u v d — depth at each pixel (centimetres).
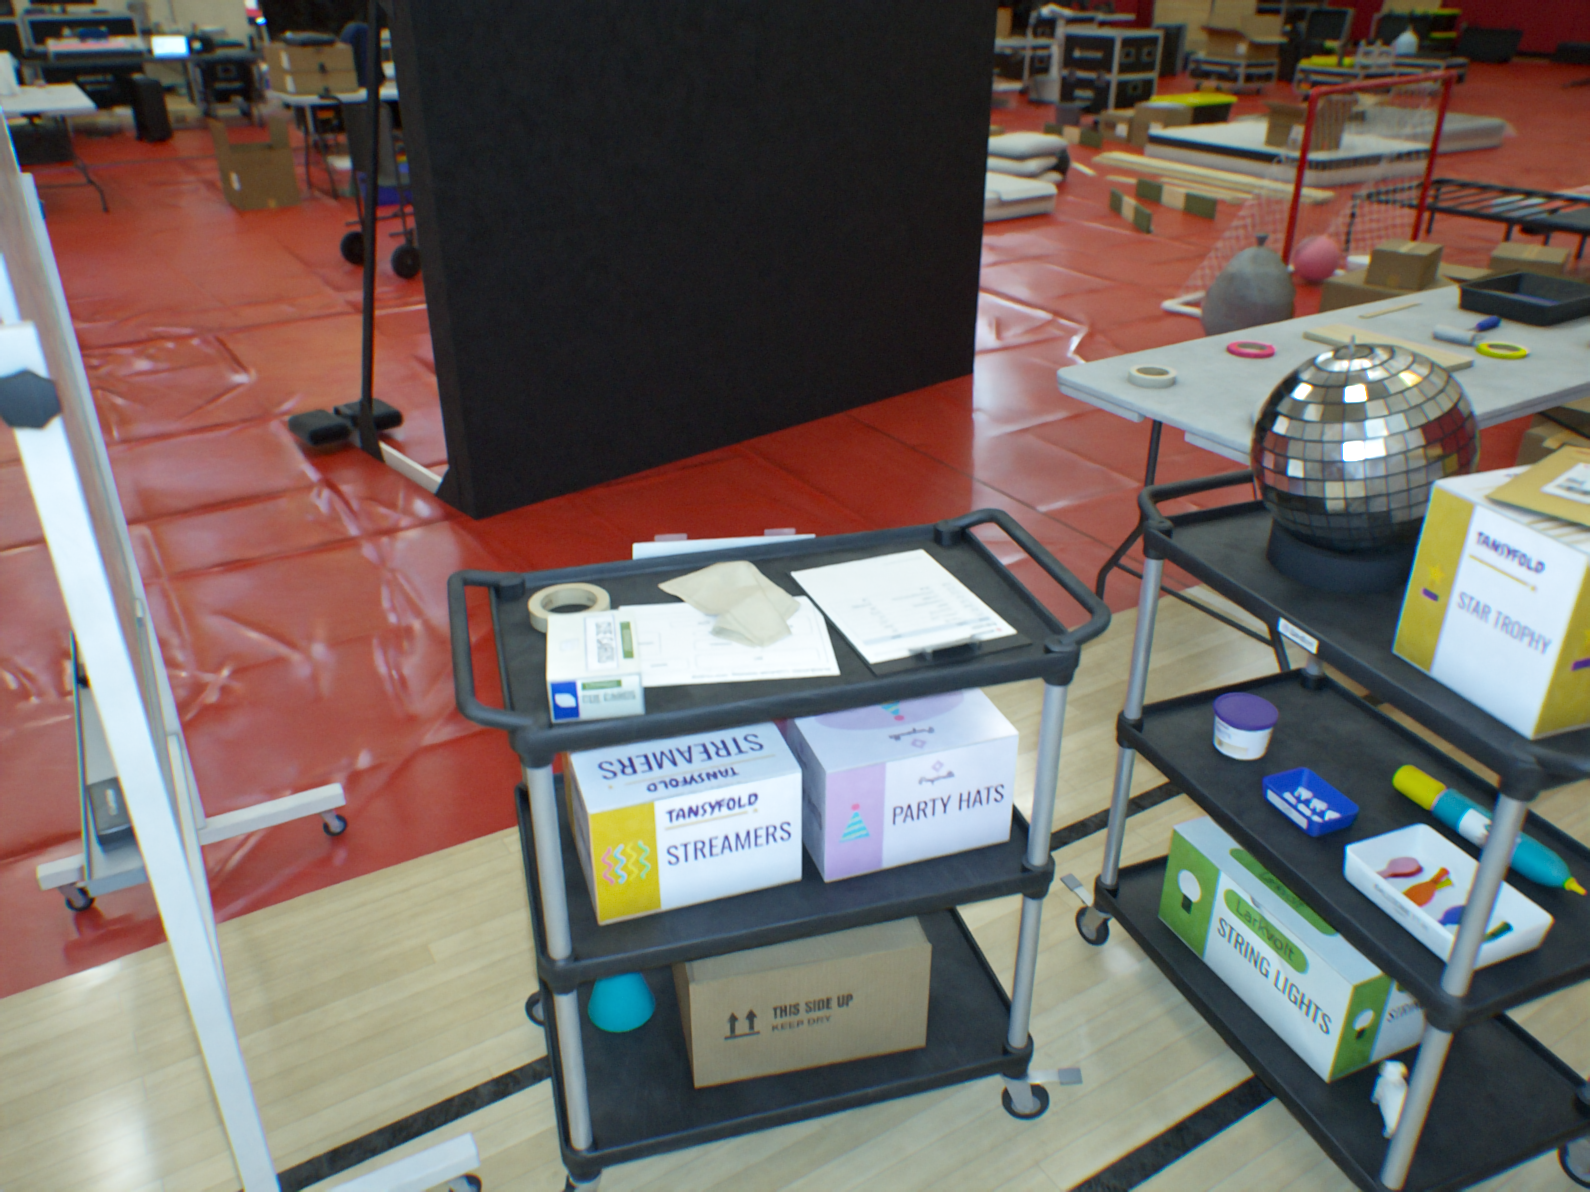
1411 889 172.1
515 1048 212.4
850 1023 189.3
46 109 838.4
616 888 166.8
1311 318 352.5
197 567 378.9
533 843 184.2
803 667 159.9
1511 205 867.9
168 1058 210.6
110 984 225.8
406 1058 210.5
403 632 342.4
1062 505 420.0
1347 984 180.8
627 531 401.8
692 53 402.2
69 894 239.7
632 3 382.3
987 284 699.3
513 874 252.5
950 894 171.7
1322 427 168.1
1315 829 183.7
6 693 314.5
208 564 380.7
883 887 175.4
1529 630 142.7
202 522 408.8
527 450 412.7
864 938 186.7
